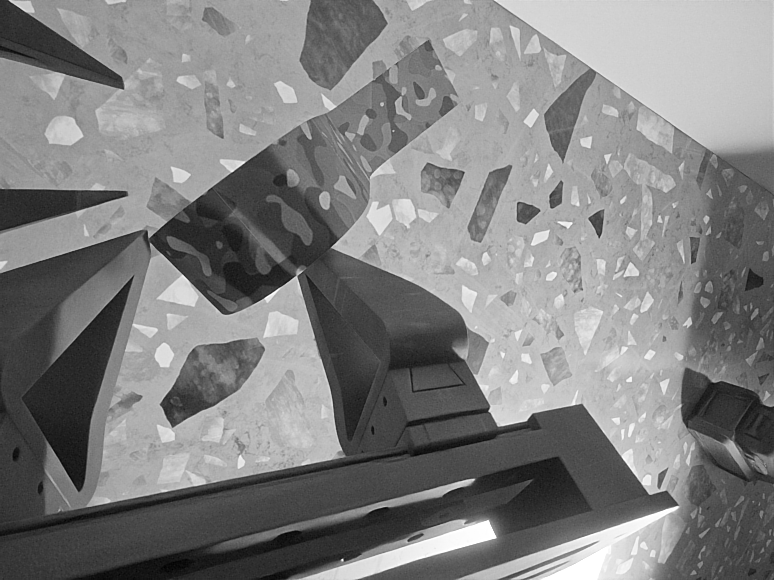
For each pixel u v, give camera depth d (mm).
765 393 467
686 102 300
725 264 395
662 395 391
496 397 310
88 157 189
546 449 77
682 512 440
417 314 85
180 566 55
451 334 85
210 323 222
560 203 303
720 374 424
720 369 423
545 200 297
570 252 315
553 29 265
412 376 81
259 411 241
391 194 250
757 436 360
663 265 360
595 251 325
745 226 398
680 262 368
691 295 383
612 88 304
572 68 287
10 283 74
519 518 88
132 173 197
